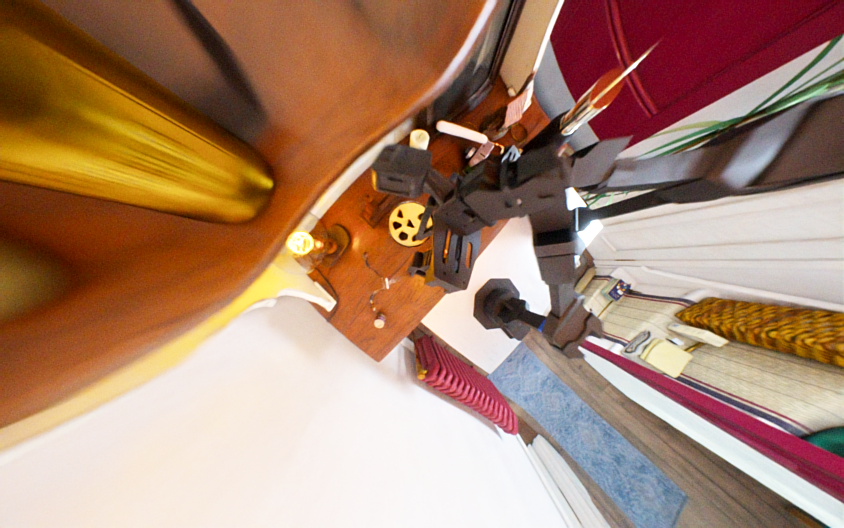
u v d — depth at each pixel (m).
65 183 0.094
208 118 0.115
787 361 1.344
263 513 0.325
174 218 0.131
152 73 0.128
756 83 0.884
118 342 0.134
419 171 0.146
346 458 0.407
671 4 0.674
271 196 0.134
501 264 0.719
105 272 0.131
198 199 0.106
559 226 0.139
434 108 0.399
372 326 0.519
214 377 0.374
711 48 0.685
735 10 0.658
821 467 1.017
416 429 0.620
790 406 1.259
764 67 0.680
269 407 0.380
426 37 0.146
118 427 0.322
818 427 1.248
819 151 0.312
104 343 0.133
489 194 0.142
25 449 0.146
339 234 0.471
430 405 0.850
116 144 0.088
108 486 0.300
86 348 0.133
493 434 1.036
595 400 1.909
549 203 0.123
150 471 0.309
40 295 0.130
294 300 0.742
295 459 0.361
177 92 0.129
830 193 1.024
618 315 1.554
